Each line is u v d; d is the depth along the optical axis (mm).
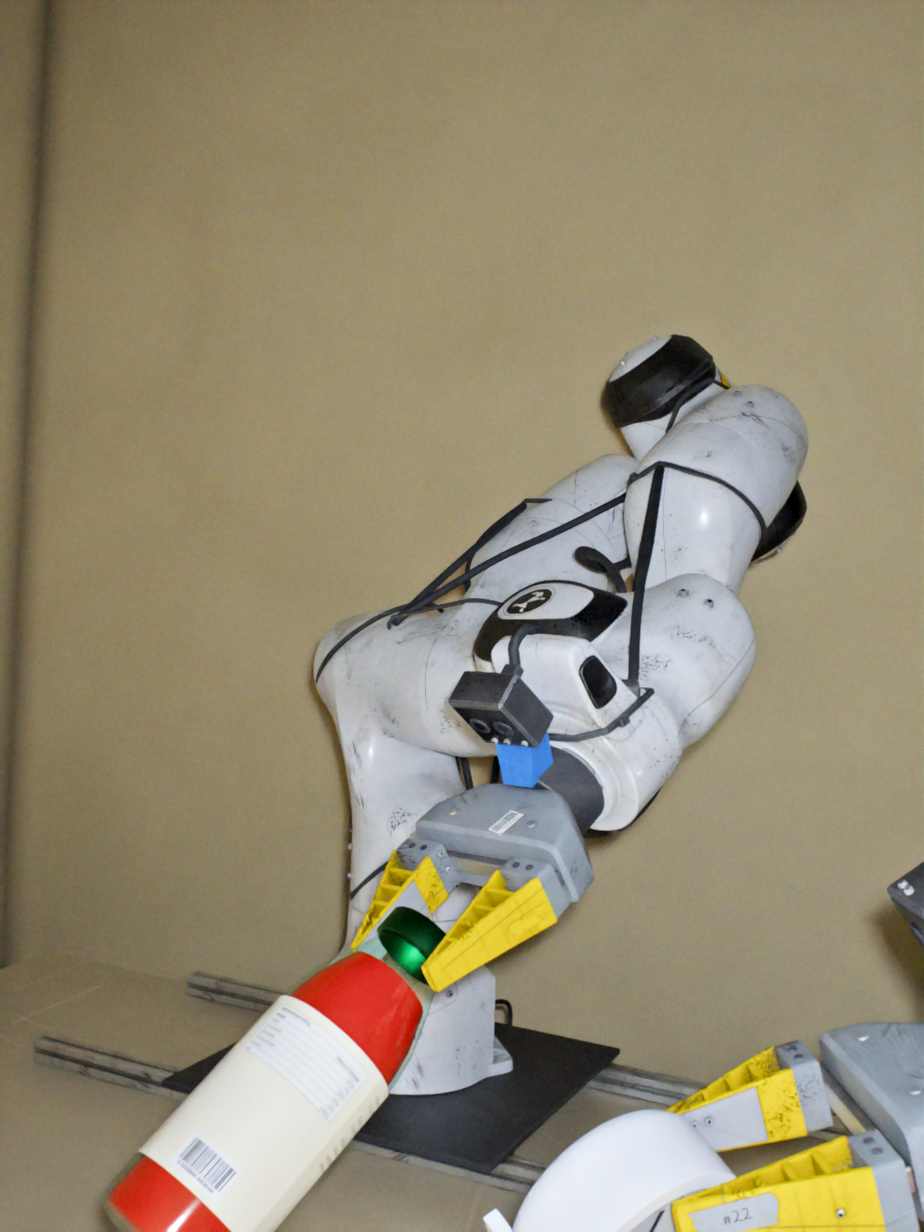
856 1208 511
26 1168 1047
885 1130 548
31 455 2202
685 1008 1784
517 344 1856
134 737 2132
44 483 2192
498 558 1206
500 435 1869
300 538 2001
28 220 2170
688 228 1756
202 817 2084
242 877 2058
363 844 1193
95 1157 1074
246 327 2030
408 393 1924
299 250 1990
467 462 1890
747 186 1723
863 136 1664
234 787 2059
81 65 2143
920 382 1645
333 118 1962
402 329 1925
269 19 2001
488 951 750
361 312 1951
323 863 2000
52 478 2185
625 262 1791
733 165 1730
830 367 1688
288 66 1990
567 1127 1188
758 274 1721
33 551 2205
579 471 1306
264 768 2037
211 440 2060
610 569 1015
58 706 2192
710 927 1768
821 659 1702
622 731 828
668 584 941
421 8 1901
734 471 1079
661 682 865
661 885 1793
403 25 1913
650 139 1773
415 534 1925
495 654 847
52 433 2183
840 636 1692
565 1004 1852
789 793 1722
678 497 1076
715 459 1080
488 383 1874
